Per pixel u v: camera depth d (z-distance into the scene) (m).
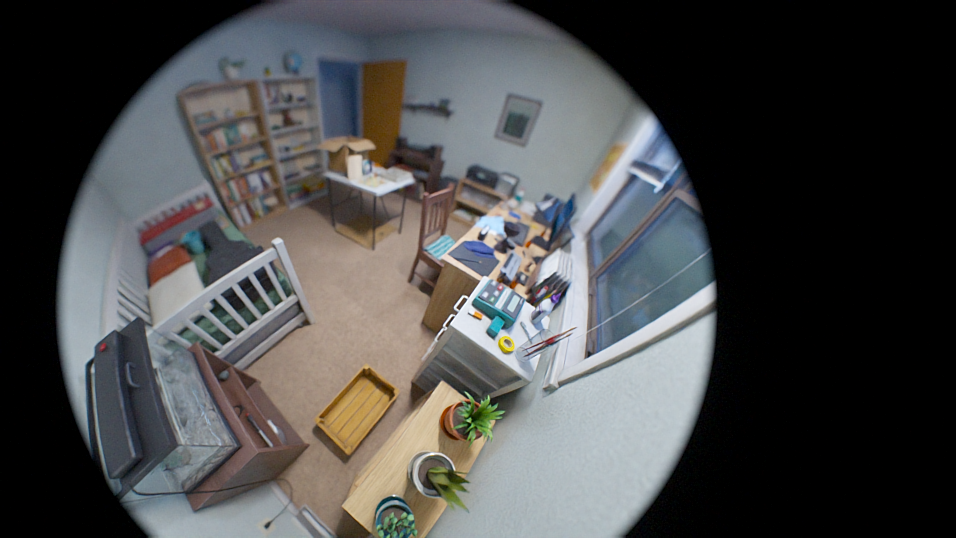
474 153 2.358
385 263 2.152
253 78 1.330
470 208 2.930
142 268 1.130
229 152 1.840
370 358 1.506
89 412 0.276
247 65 1.332
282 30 1.262
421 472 0.543
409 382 1.412
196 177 1.731
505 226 1.084
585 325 0.679
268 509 0.713
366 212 2.811
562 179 1.836
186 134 1.377
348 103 3.652
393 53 1.935
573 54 0.957
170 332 0.709
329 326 1.648
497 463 0.541
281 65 1.560
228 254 1.126
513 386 0.674
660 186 0.403
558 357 0.588
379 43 1.904
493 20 1.002
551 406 0.502
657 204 0.478
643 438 0.193
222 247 1.168
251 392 1.209
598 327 0.617
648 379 0.244
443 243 1.667
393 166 2.971
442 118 2.282
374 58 2.112
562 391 0.497
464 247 1.202
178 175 1.560
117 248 0.858
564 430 0.388
